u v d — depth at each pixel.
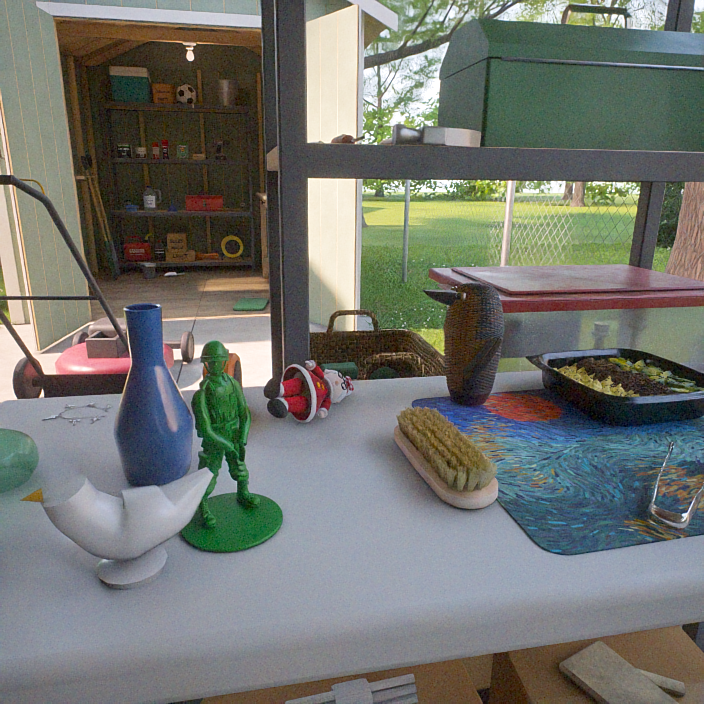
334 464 0.560
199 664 0.341
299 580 0.397
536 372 0.838
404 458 0.573
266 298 4.898
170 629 0.352
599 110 0.867
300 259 0.753
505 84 0.829
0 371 3.077
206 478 0.412
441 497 0.493
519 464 0.560
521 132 0.853
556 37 0.845
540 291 0.890
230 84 5.973
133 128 6.329
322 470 0.548
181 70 6.257
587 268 1.126
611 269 1.116
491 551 0.430
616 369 0.734
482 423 0.655
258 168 6.697
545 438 0.618
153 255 6.689
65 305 3.702
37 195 1.745
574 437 0.621
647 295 0.891
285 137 0.706
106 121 6.259
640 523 0.465
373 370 1.156
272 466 0.554
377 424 0.653
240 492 0.480
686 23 1.088
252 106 6.496
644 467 0.557
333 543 0.438
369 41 4.462
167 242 6.321
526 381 0.800
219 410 0.434
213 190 6.672
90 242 6.075
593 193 30.370
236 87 6.042
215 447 0.439
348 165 0.730
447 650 0.375
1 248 3.892
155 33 4.906
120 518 0.377
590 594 0.391
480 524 0.464
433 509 0.485
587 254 8.089
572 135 0.870
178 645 0.342
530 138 0.859
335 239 3.768
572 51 0.834
